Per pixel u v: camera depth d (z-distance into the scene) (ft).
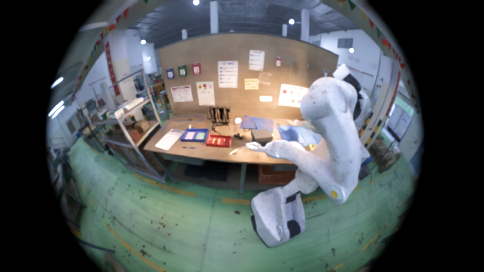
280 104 3.867
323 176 0.825
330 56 2.223
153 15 13.821
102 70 11.415
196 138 3.224
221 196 4.315
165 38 38.344
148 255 1.667
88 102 9.811
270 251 2.398
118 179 4.139
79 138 7.489
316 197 3.841
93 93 10.874
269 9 18.366
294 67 2.882
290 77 3.141
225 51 2.848
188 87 3.765
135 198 3.591
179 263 1.839
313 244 2.189
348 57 14.869
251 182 4.188
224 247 2.624
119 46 2.589
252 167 4.774
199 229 3.124
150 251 1.858
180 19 24.387
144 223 2.777
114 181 3.937
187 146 2.978
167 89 3.833
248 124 3.829
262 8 18.521
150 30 22.105
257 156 2.680
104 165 4.634
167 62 3.071
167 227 2.949
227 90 3.762
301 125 3.211
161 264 1.560
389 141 6.111
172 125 3.889
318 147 1.289
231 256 2.341
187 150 2.854
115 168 4.709
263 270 1.799
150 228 2.693
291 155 1.363
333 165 0.658
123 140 3.095
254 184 4.111
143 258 1.443
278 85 3.409
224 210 3.822
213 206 3.935
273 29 37.233
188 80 3.578
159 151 2.789
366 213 2.002
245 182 4.197
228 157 2.678
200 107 4.322
